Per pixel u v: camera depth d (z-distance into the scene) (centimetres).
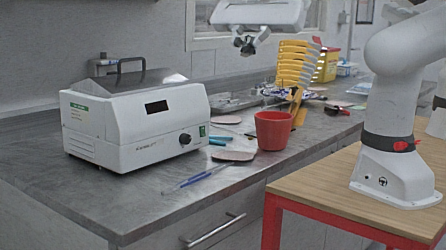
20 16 120.9
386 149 96.4
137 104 100.0
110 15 145.8
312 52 158.4
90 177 98.8
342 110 166.4
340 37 290.1
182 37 175.0
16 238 104.1
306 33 251.8
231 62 203.1
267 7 87.6
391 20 176.3
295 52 159.7
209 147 122.7
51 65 132.4
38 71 129.4
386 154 96.6
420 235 80.3
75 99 103.0
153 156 104.8
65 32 133.8
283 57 158.2
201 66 187.5
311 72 151.9
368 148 100.0
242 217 104.1
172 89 109.3
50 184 93.9
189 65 181.6
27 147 116.6
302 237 145.5
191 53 181.1
